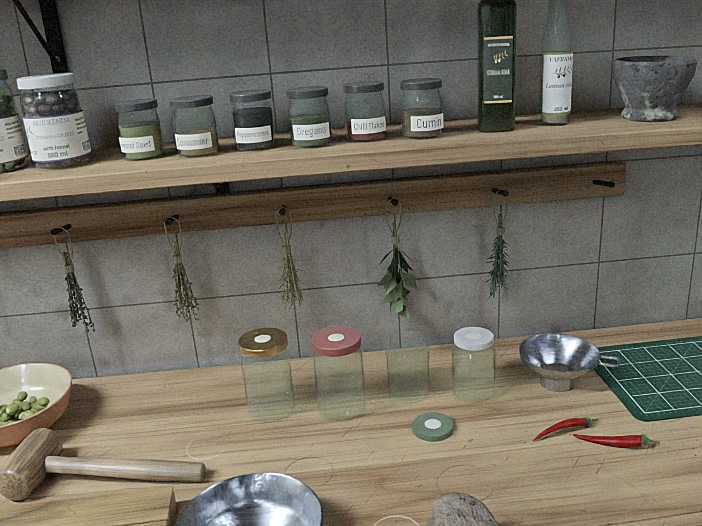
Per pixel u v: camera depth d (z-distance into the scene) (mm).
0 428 999
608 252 1278
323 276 1246
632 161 1217
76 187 925
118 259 1201
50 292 1212
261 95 969
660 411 1041
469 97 1150
